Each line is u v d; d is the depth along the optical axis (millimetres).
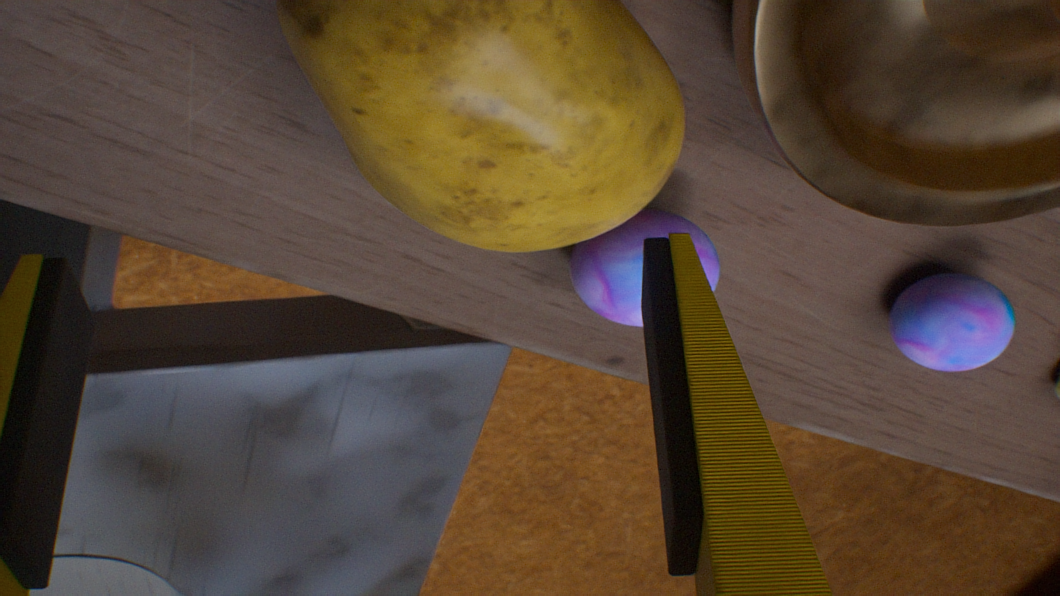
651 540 2071
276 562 777
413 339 717
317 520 767
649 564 2110
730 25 400
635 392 1836
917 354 493
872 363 531
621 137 309
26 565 123
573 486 1917
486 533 1914
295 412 708
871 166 410
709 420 123
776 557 114
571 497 1931
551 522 1952
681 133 335
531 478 1873
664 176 334
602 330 463
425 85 291
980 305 484
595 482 1929
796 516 116
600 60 302
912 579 2455
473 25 287
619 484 1952
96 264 1211
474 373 737
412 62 288
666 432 124
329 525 773
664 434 124
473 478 1829
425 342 717
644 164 322
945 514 2348
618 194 321
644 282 140
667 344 130
